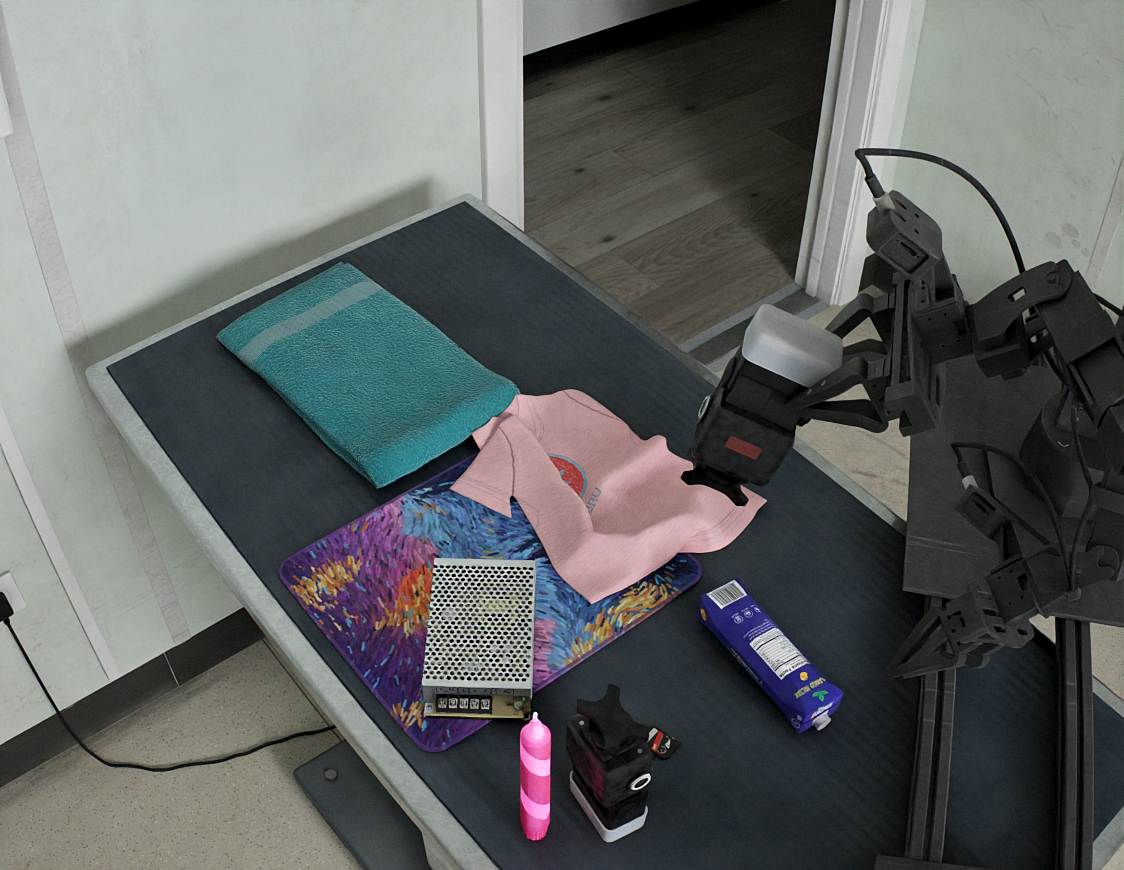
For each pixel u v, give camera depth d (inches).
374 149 63.89
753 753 40.03
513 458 49.36
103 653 71.54
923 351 30.28
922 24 91.52
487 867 37.16
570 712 41.32
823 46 149.10
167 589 73.09
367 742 40.55
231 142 57.41
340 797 71.20
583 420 51.41
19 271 53.22
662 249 114.90
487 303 57.45
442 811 38.65
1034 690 41.47
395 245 60.89
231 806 72.48
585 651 43.04
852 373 30.40
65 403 59.71
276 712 77.81
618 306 57.64
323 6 55.97
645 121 132.84
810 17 155.86
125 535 68.09
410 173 66.67
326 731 76.87
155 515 68.87
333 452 50.32
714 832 37.84
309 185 62.43
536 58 137.72
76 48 48.37
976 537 45.07
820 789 38.91
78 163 52.09
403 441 48.93
